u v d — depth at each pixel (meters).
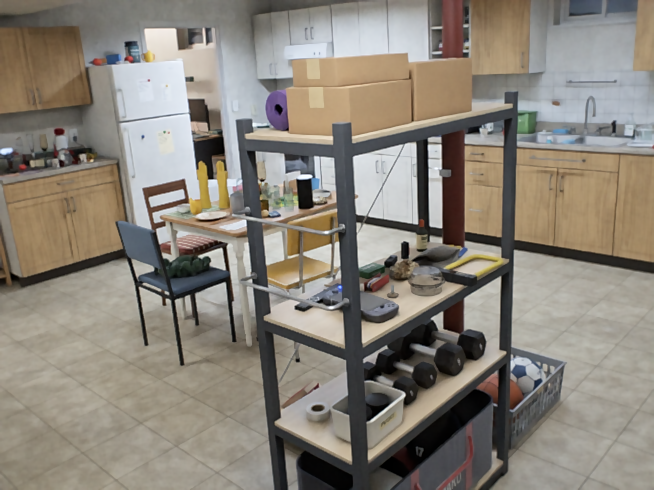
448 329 2.588
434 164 5.480
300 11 6.472
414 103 1.751
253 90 7.219
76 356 3.806
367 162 5.998
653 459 2.548
